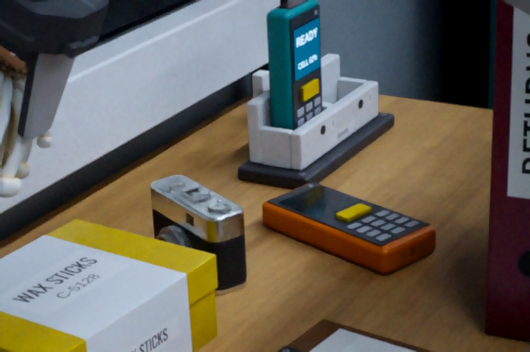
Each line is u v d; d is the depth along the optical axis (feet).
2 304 3.118
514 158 3.051
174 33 4.368
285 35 4.166
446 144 4.572
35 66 2.021
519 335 3.241
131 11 4.289
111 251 3.359
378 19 6.337
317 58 4.349
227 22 4.651
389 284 3.599
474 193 4.148
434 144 4.581
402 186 4.245
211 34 4.572
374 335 3.312
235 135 4.813
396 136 4.683
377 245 3.635
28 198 4.242
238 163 4.545
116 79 4.130
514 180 3.074
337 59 4.728
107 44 4.249
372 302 3.508
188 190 3.681
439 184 4.238
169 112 4.432
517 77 2.964
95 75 4.031
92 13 1.974
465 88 6.652
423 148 4.552
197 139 4.803
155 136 4.822
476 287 3.542
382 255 3.615
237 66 4.768
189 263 3.258
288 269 3.735
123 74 4.158
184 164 4.574
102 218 4.180
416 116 4.867
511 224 3.127
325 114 4.395
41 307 3.085
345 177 4.353
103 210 4.241
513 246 3.149
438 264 3.692
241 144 4.720
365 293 3.560
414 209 4.065
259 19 4.845
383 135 4.702
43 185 3.908
